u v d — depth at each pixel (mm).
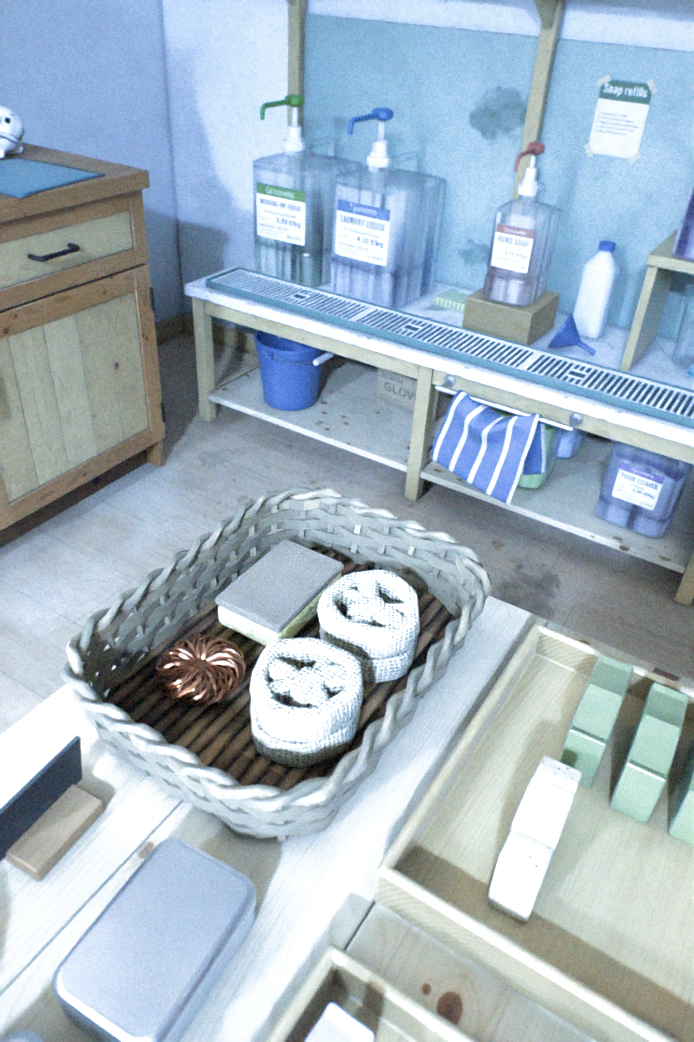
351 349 2138
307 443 2506
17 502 1893
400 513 2213
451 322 2186
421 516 2206
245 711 604
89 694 534
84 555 1984
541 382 1880
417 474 2211
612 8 1896
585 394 1834
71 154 1942
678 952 470
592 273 2060
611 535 1999
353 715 560
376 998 425
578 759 552
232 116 2604
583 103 2005
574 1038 436
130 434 2159
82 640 575
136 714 596
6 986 444
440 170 2288
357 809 547
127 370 2063
